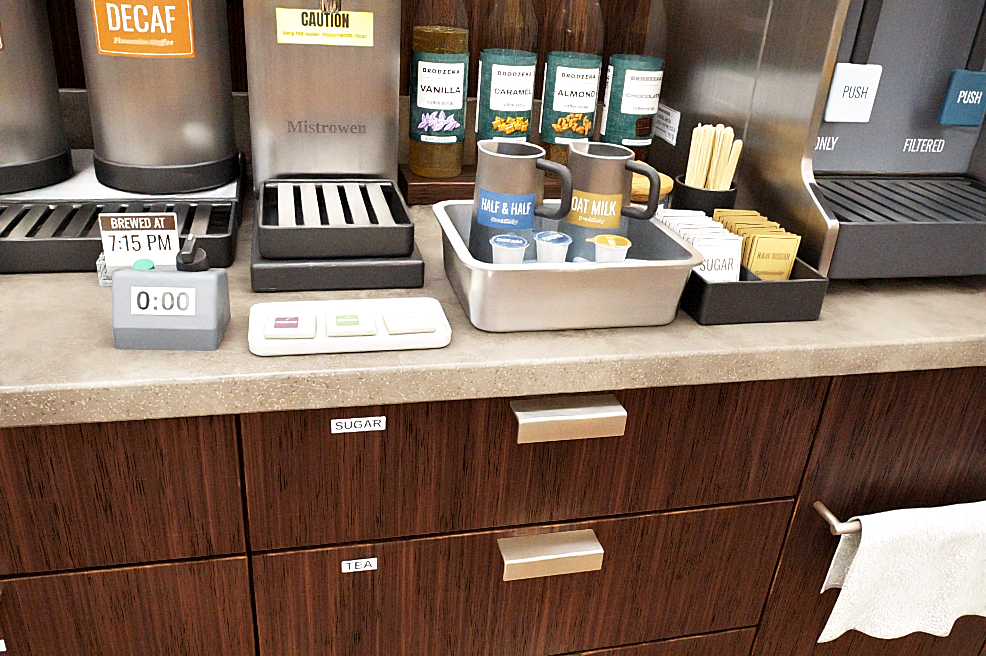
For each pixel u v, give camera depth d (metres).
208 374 0.632
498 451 0.750
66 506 0.671
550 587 0.845
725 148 0.917
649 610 0.897
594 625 0.887
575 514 0.807
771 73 0.903
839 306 0.847
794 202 0.873
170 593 0.735
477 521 0.782
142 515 0.692
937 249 0.867
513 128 1.053
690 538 0.861
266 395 0.646
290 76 0.867
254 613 0.792
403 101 1.195
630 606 0.887
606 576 0.857
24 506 0.662
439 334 0.691
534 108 1.245
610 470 0.792
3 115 0.846
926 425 0.869
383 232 0.784
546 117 1.081
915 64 0.967
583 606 0.869
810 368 0.767
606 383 0.719
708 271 0.805
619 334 0.748
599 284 0.726
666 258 0.802
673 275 0.739
